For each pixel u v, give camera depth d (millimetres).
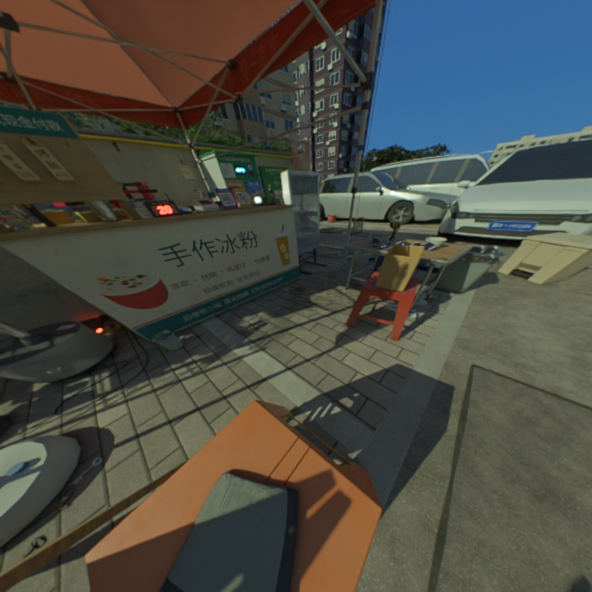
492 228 2355
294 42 1262
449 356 976
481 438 655
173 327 1203
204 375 948
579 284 1567
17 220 676
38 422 782
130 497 406
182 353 1092
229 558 191
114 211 838
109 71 1748
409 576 430
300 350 1066
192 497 239
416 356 987
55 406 841
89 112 1945
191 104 2168
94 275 804
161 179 3734
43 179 619
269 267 1531
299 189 1501
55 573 457
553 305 1324
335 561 192
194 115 2253
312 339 1141
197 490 244
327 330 1208
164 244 926
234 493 233
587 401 746
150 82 1963
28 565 244
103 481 605
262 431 302
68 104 1841
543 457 602
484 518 498
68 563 469
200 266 1115
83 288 801
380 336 1135
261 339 1164
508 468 583
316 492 237
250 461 268
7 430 760
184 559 193
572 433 654
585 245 1309
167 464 635
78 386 928
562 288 1523
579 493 529
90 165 670
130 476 612
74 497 575
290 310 1438
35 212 685
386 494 547
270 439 291
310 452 274
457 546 462
